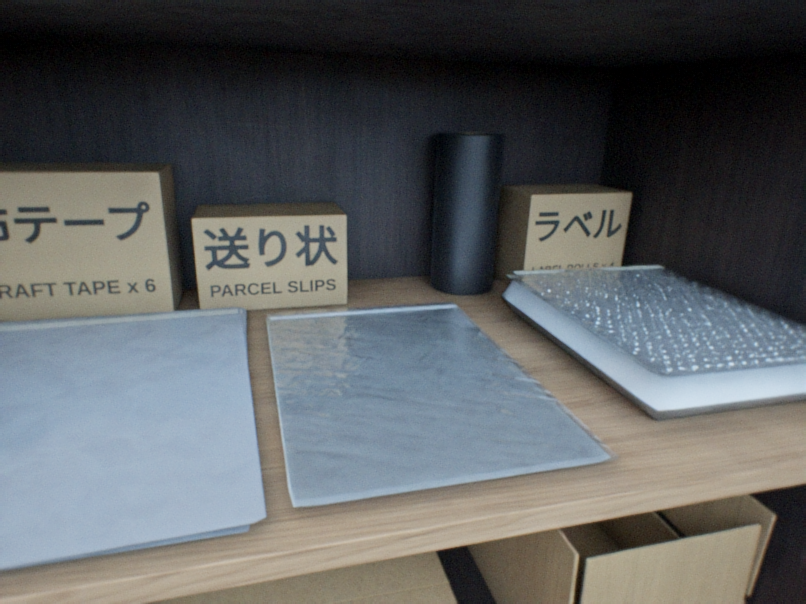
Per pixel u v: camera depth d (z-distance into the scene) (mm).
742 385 446
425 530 330
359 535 323
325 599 644
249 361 533
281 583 664
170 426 401
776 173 559
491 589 695
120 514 316
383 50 619
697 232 662
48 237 580
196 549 309
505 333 616
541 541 547
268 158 708
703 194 650
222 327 577
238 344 539
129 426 400
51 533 301
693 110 657
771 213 568
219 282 642
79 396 438
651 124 725
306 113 702
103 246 595
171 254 636
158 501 326
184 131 673
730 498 588
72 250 589
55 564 297
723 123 617
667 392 429
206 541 315
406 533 327
